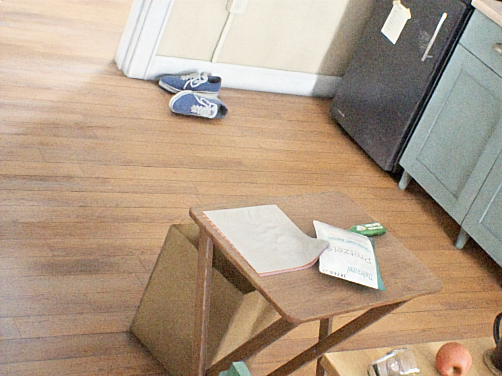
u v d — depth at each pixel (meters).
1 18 4.180
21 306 2.695
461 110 3.929
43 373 2.512
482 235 3.805
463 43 3.926
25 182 3.208
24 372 2.490
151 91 4.125
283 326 2.029
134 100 3.997
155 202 3.401
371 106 4.323
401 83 4.181
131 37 4.118
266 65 4.512
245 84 4.492
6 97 3.630
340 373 1.708
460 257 3.901
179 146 3.809
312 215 2.316
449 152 3.970
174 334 2.668
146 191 3.440
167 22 4.118
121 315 2.821
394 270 2.242
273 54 4.496
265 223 2.199
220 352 2.571
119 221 3.221
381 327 3.269
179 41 4.202
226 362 2.159
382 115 4.265
